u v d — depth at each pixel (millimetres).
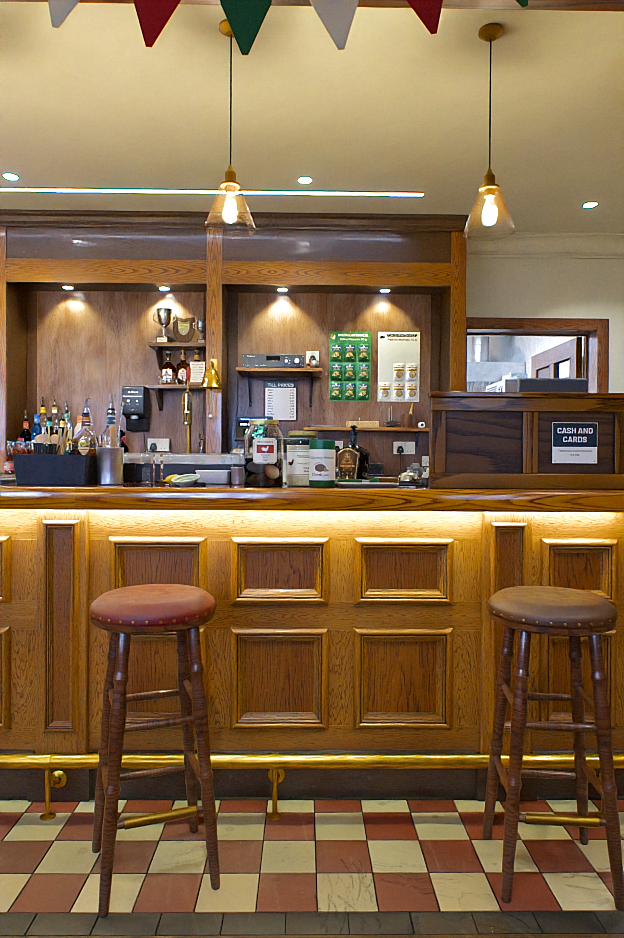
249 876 1755
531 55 2538
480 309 4617
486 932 1551
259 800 2148
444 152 3342
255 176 3639
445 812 2082
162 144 3275
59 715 2154
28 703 2175
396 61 2582
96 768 2031
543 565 2180
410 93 2807
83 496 2067
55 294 4516
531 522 2162
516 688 1687
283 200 3973
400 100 2862
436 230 4223
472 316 4616
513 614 1683
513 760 1671
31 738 2176
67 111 2969
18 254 4201
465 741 2197
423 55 2543
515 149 3304
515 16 2316
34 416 4392
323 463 2113
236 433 4257
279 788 2172
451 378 4238
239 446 4544
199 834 1950
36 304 4513
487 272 4615
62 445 2330
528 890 1704
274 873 1772
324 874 1766
